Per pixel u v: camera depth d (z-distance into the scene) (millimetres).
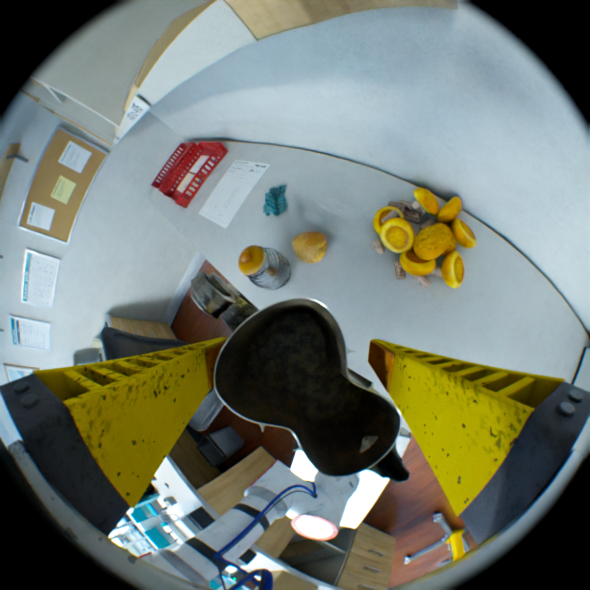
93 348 1284
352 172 488
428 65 114
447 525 436
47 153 334
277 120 499
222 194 693
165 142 993
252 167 657
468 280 328
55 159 413
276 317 131
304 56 213
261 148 667
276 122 513
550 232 154
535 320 225
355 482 394
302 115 424
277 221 556
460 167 265
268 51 219
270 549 428
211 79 367
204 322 1771
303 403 125
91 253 988
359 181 474
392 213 370
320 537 230
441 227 327
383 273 414
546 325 203
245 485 829
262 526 209
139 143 853
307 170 551
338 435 103
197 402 61
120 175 889
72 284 930
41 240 577
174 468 664
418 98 192
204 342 82
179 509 609
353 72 212
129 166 903
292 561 543
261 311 79
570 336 143
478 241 325
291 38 169
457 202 301
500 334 272
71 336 1036
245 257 376
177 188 882
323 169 528
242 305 80
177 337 1913
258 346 135
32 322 637
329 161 525
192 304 1888
